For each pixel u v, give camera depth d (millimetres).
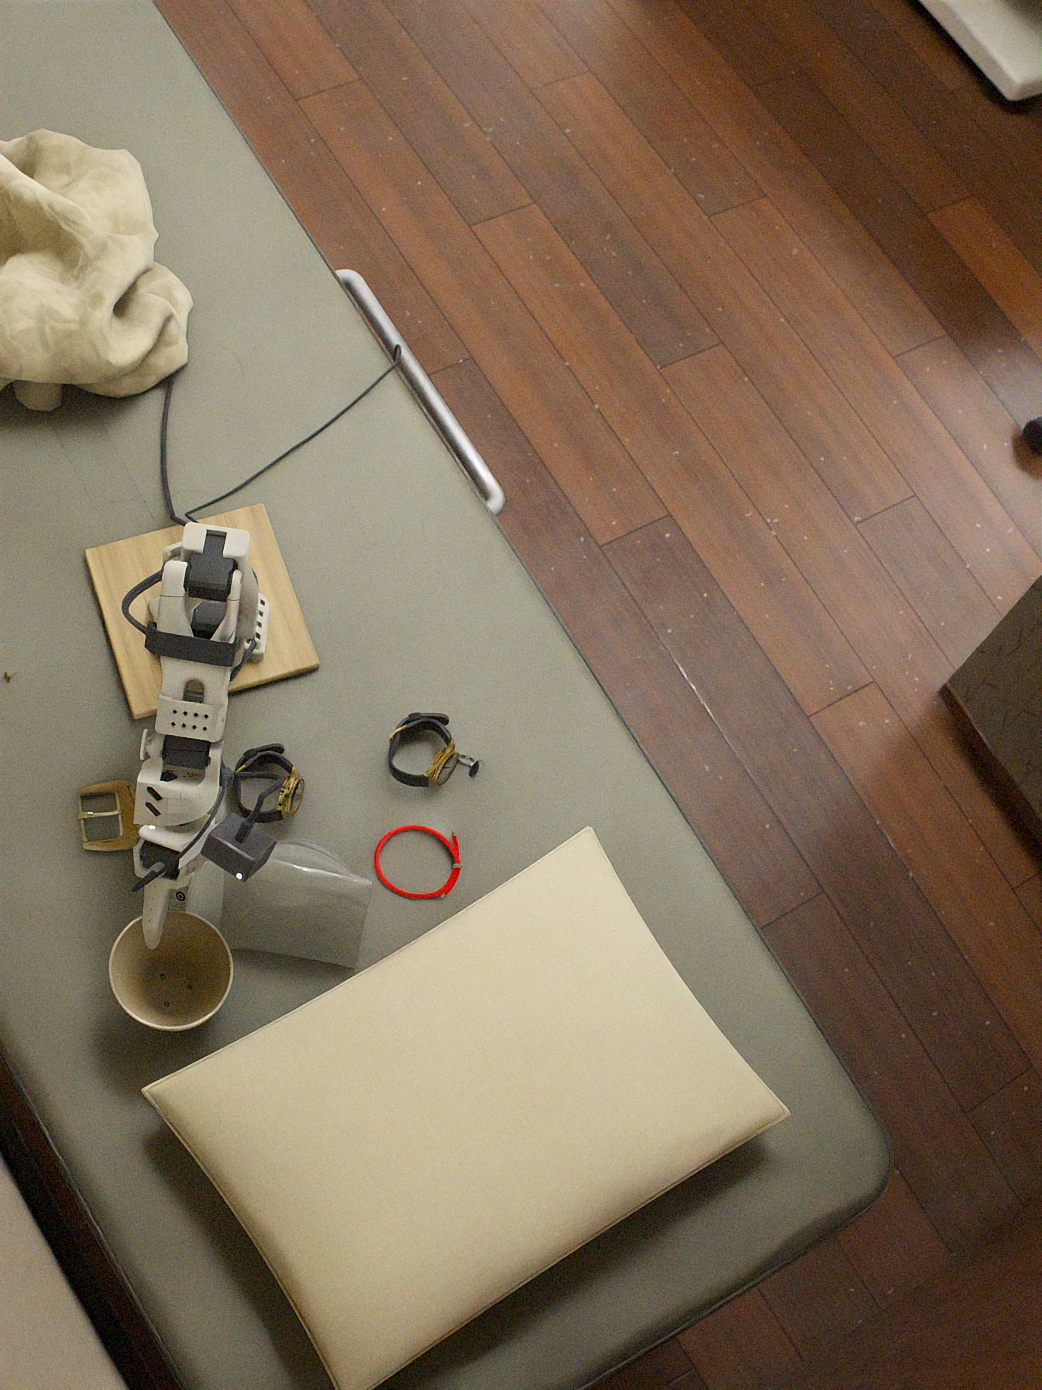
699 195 2706
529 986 1385
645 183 2698
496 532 1664
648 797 1575
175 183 1766
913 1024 2208
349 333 1723
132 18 1857
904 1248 2086
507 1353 1356
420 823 1527
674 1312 1393
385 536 1634
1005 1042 2217
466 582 1630
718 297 2626
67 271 1609
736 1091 1396
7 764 1487
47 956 1426
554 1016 1376
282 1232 1293
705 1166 1393
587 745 1584
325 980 1456
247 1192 1303
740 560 2443
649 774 1587
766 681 2373
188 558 1317
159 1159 1375
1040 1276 1593
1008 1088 2192
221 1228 1360
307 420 1671
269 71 2679
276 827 1502
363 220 2581
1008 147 2877
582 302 2580
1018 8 2892
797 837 2288
